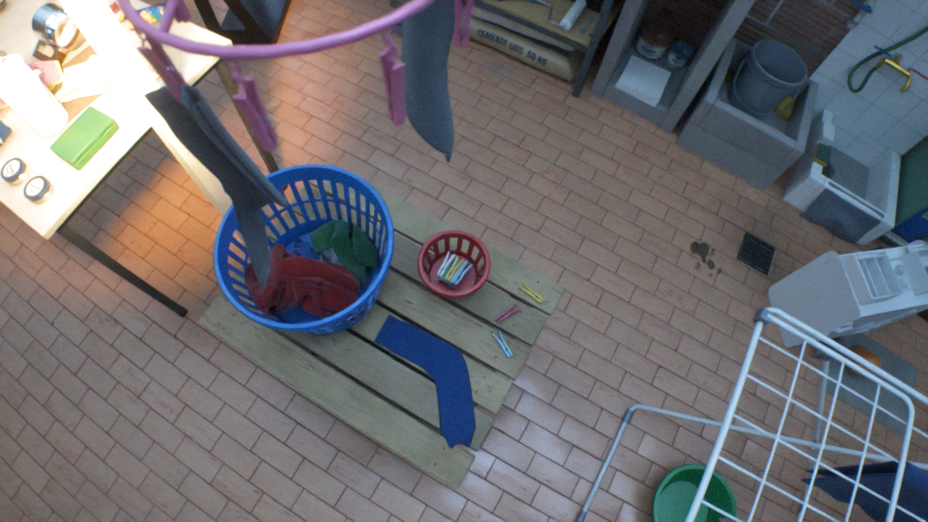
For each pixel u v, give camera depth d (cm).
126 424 158.0
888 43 165.1
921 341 185.5
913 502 84.8
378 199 115.4
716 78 192.9
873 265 146.2
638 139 215.0
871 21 162.7
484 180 202.1
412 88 64.4
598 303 184.5
